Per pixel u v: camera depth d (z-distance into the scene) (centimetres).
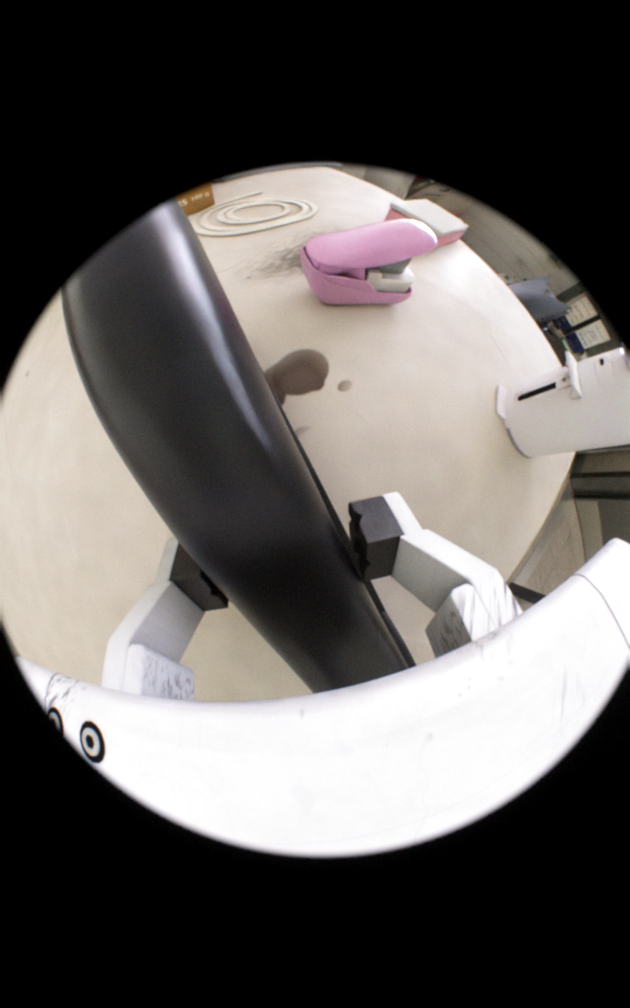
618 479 68.4
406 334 13.4
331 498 13.3
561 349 77.6
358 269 9.1
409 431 13.8
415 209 9.8
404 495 13.9
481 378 14.5
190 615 5.6
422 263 13.4
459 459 14.4
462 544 14.8
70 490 10.6
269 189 10.2
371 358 13.2
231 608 12.8
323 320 12.6
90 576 11.2
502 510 15.3
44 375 8.9
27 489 9.5
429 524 14.3
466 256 14.1
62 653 10.4
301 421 12.8
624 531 72.3
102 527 11.3
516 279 67.5
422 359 13.7
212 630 12.7
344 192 11.5
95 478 11.0
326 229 11.9
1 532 8.6
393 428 13.6
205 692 12.8
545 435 11.8
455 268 13.9
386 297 11.7
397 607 14.3
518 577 104.0
